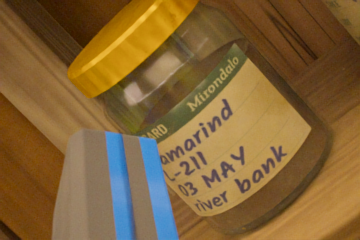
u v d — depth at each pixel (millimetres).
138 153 147
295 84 558
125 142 150
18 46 534
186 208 530
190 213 518
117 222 124
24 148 637
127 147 148
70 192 133
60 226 140
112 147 147
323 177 424
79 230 121
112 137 151
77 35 598
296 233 400
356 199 383
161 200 133
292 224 410
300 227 401
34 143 635
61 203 146
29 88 544
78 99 545
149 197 133
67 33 571
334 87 504
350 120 453
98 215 124
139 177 139
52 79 541
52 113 550
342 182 405
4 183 650
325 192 410
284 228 413
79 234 120
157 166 144
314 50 587
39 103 548
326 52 561
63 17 594
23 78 542
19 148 637
